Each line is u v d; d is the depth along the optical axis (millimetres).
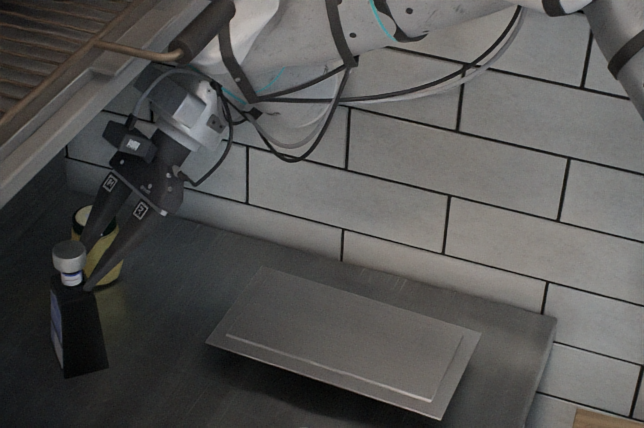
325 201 1837
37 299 1777
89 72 1103
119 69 1100
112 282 1813
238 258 1868
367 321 1708
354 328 1696
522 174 1692
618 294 1741
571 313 1788
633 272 1713
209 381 1658
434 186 1754
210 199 1915
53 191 1950
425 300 1807
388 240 1838
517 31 1361
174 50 1076
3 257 1849
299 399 1638
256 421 1604
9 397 1621
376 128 1736
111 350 1699
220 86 1526
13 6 1212
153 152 1572
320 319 1707
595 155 1636
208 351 1704
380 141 1745
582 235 1710
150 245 1885
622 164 1629
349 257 1879
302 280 1779
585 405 1873
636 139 1603
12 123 1047
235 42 1382
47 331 1724
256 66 1406
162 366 1678
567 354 1831
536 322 1777
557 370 1853
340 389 1655
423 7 1311
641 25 1288
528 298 1800
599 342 1798
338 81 1716
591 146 1631
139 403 1621
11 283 1803
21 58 1133
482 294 1826
